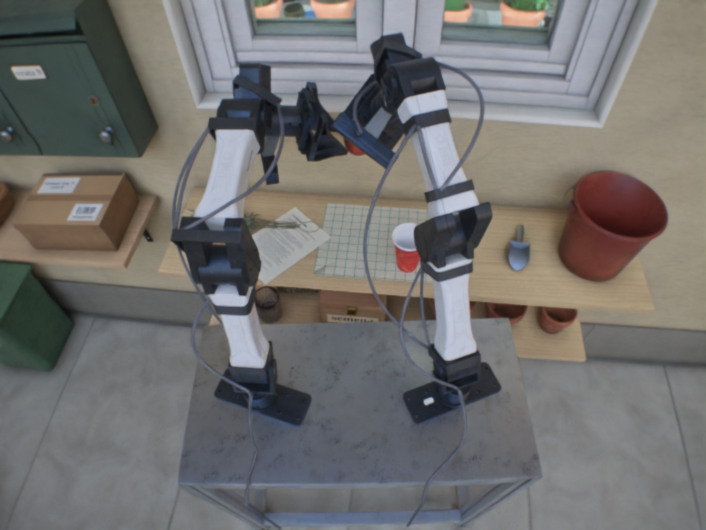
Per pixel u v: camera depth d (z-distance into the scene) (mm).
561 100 1014
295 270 1133
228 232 626
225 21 971
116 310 1999
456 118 1036
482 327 1047
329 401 959
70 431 1747
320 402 959
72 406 1807
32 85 932
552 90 1008
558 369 1835
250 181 1276
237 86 807
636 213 1051
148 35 945
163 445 1711
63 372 1897
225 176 672
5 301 1618
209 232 626
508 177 1157
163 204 1396
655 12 784
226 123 711
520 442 894
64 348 1964
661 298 1493
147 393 1835
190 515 1564
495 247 1153
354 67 1038
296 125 832
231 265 667
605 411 1725
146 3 887
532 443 892
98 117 989
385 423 928
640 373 1807
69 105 968
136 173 1297
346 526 1534
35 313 1767
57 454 1693
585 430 1687
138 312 1987
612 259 991
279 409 942
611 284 1077
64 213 1176
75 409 1800
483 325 1050
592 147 1049
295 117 827
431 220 675
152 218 1458
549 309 1458
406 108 676
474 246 748
